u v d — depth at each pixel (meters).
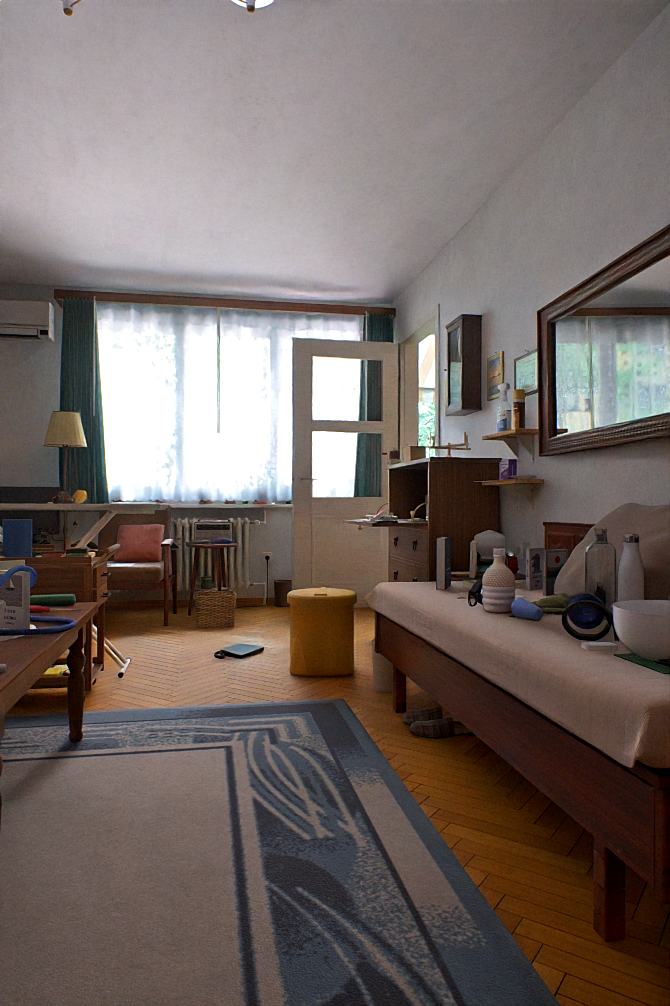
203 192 3.836
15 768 2.172
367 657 3.785
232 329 5.535
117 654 3.539
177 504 5.527
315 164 3.518
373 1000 1.159
